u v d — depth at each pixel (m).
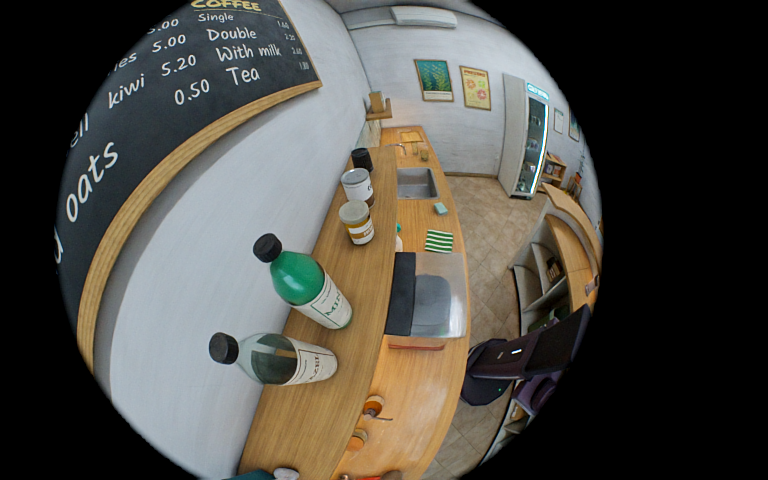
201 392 0.159
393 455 0.260
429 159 1.405
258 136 0.312
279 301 0.388
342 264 0.456
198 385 0.161
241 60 0.189
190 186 0.197
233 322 0.265
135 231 0.121
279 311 0.386
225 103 0.198
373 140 1.491
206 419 0.135
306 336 0.361
